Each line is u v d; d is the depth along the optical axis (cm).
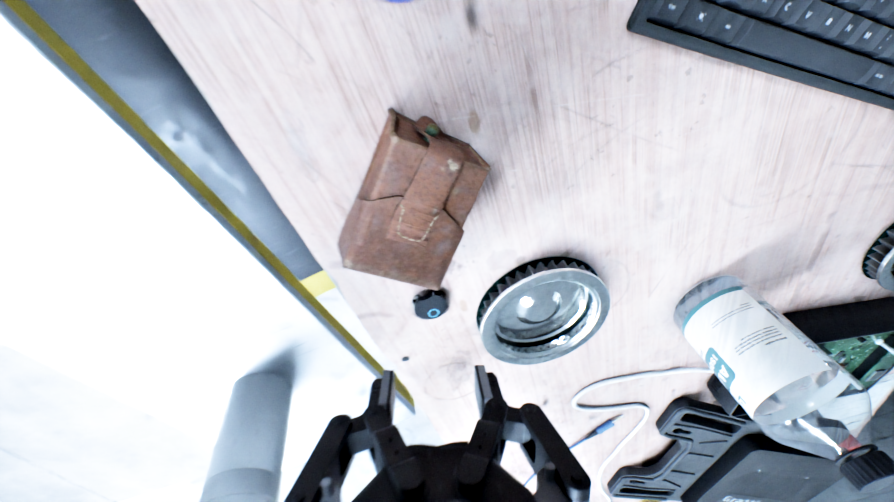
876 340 52.0
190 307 52.0
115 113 38.3
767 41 27.6
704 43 27.2
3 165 38.2
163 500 205.5
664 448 71.8
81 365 54.5
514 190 33.0
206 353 57.4
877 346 53.1
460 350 44.3
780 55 28.5
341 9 23.3
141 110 69.2
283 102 25.7
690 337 44.2
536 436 20.8
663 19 25.6
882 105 33.3
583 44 27.0
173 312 52.0
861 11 27.9
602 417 60.2
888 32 28.8
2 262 43.9
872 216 43.3
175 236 45.7
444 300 37.9
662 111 31.1
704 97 31.0
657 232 38.9
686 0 25.0
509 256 37.3
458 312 40.6
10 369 137.8
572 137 31.0
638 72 28.9
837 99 33.4
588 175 33.4
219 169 77.6
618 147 32.3
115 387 58.1
